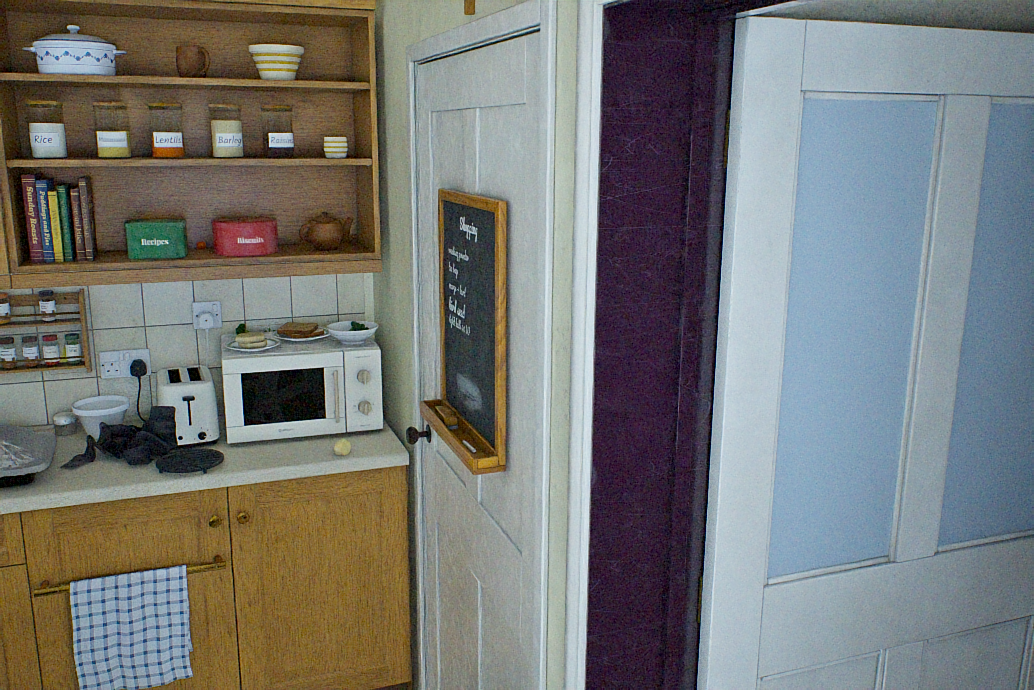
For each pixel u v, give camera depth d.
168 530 2.430
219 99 2.756
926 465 1.661
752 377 1.484
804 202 1.462
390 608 2.710
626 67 1.331
